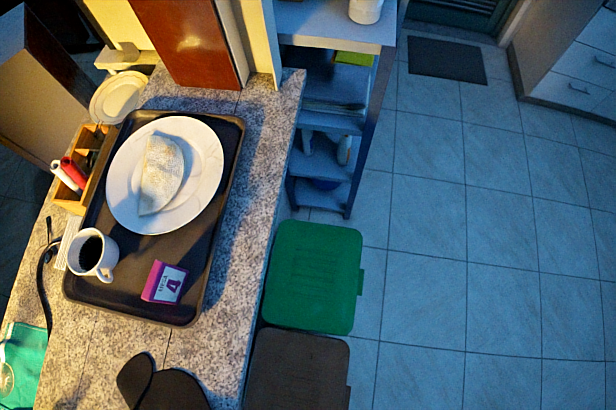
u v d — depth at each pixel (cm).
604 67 136.0
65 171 55.1
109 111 75.9
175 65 56.8
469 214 158.5
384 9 58.2
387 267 149.0
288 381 85.8
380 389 129.7
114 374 43.3
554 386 127.2
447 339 136.8
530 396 126.3
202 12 44.2
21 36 96.5
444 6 197.8
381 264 149.5
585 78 147.5
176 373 43.4
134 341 45.2
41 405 40.9
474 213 158.6
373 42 54.6
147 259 49.7
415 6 200.8
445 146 173.2
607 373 127.5
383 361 133.9
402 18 111.3
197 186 53.5
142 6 43.5
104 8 68.0
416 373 131.8
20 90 104.6
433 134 176.1
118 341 45.1
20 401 52.6
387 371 132.4
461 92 187.9
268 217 52.5
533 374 129.8
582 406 122.9
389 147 172.8
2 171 170.8
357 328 139.1
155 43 51.9
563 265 148.1
